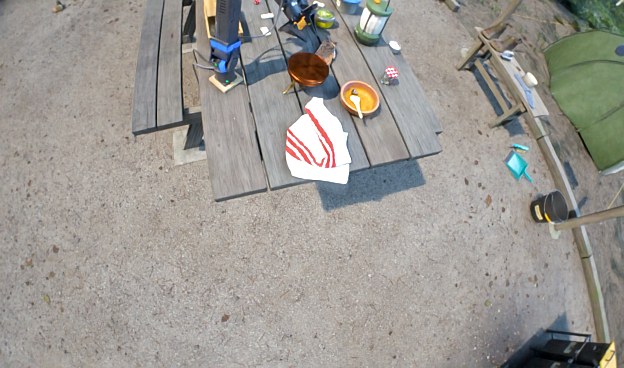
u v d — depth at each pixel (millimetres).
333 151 645
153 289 1102
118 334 975
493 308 1404
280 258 1287
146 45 1074
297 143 657
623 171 2420
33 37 1422
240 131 669
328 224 1398
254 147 661
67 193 1141
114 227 1155
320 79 659
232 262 1234
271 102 718
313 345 1165
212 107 678
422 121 808
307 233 1360
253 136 671
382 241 1423
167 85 1017
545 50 2820
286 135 691
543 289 1529
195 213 1278
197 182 1335
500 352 1303
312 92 758
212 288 1170
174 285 1134
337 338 1197
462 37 2421
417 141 774
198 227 1257
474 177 1726
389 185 1554
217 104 684
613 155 2016
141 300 1069
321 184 1470
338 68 815
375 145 735
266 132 682
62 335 884
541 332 1403
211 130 654
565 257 1691
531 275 1551
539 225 1730
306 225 1374
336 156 657
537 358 1224
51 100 1289
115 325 990
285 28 740
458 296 1391
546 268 1604
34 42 1407
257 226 1322
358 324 1239
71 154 1217
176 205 1270
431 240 1484
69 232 1077
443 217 1555
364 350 1196
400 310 1304
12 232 966
